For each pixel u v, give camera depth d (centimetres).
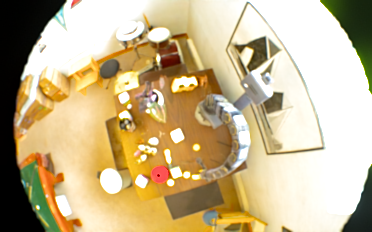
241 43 94.1
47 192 93.4
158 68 212.4
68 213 149.8
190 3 151.1
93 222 164.0
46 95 162.4
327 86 55.5
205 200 120.4
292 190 82.4
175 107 114.7
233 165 63.6
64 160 175.9
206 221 128.2
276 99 81.0
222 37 118.7
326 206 47.1
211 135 113.4
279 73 70.5
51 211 88.3
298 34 60.3
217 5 99.1
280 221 99.6
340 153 49.8
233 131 59.5
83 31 126.0
